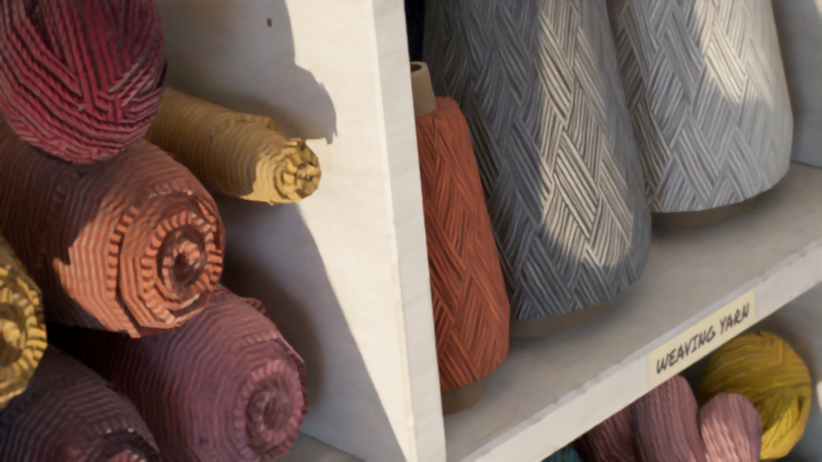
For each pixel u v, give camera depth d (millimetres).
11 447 740
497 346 846
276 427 797
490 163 874
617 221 889
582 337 900
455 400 851
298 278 825
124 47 696
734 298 920
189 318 749
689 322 902
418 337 789
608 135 885
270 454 793
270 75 803
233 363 778
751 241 968
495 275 844
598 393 865
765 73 970
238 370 780
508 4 861
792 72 1032
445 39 878
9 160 767
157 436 795
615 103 890
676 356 897
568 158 873
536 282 879
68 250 740
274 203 778
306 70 785
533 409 846
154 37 709
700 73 954
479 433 834
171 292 741
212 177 788
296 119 798
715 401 991
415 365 790
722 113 959
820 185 1017
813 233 967
